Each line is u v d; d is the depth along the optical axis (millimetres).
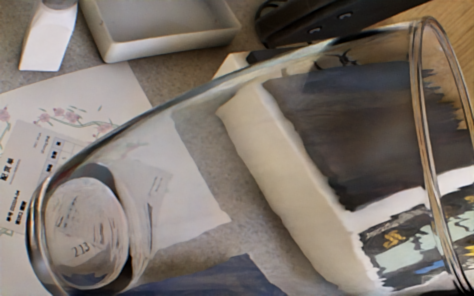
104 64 470
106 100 457
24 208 366
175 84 522
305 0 105
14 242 351
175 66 531
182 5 569
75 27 460
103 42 458
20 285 343
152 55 512
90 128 435
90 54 463
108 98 460
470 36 664
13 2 411
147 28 520
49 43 391
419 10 688
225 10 581
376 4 109
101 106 451
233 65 480
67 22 383
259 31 116
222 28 592
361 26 131
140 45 480
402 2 115
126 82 480
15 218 357
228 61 482
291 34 113
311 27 112
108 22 488
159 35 528
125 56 480
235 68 480
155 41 492
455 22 667
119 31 493
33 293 348
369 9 112
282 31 114
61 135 412
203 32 534
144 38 512
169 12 551
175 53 538
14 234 353
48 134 403
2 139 369
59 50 406
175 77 525
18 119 385
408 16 700
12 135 377
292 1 107
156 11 539
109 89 464
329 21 112
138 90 487
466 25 661
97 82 457
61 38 394
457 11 660
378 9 115
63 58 439
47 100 412
